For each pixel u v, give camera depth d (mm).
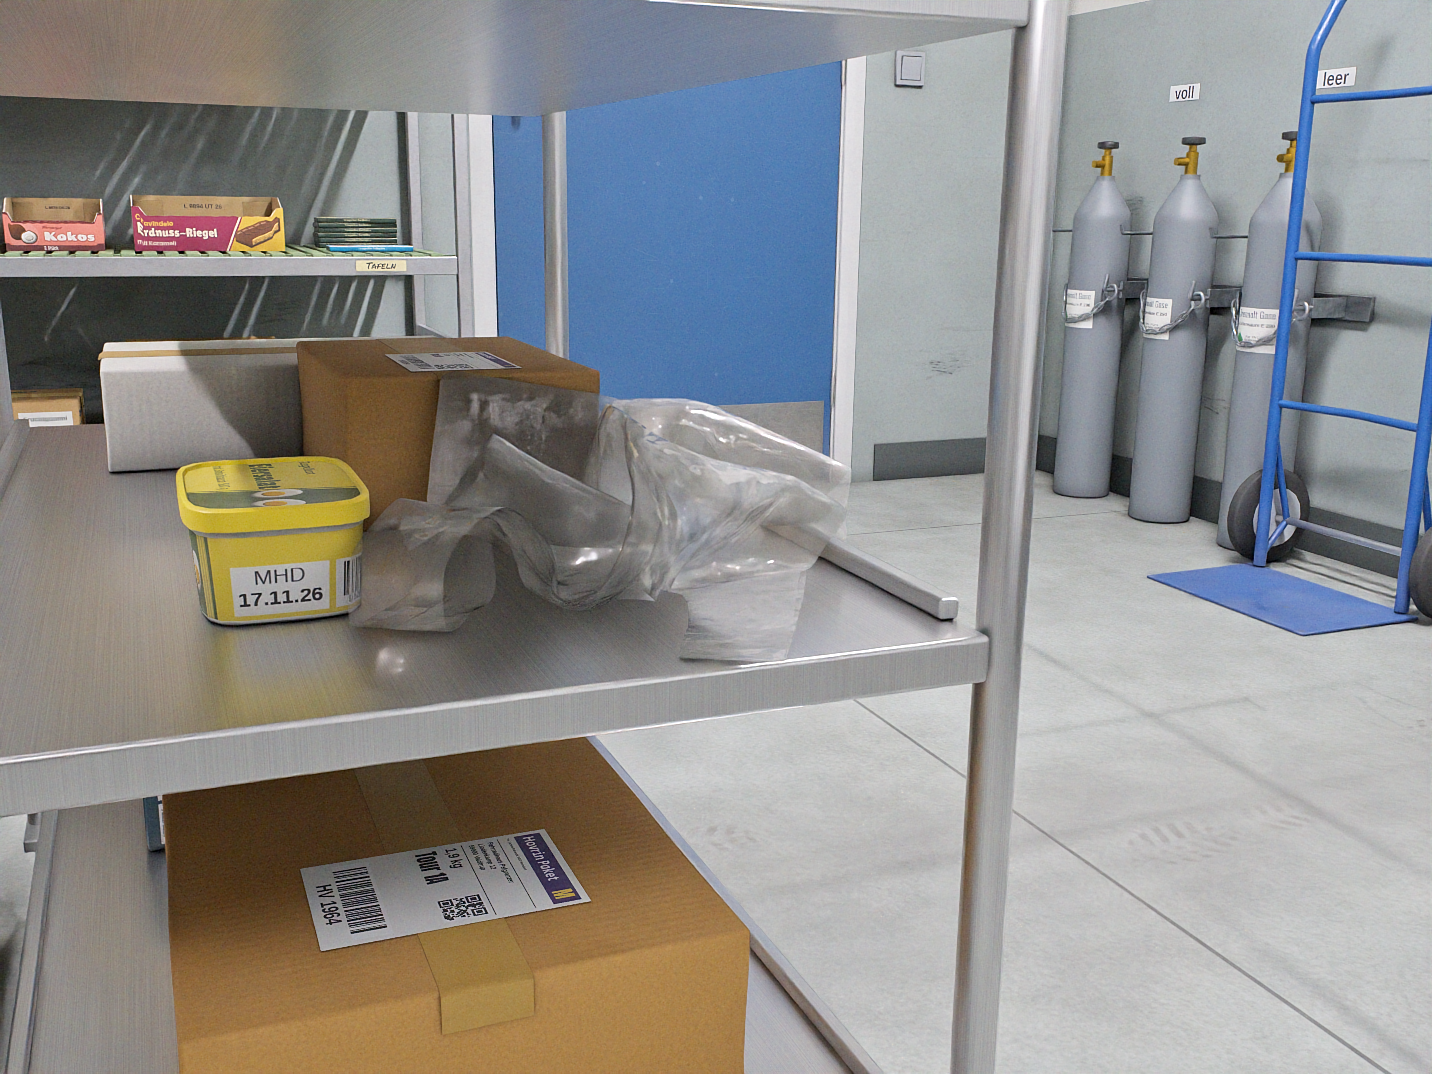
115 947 1000
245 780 573
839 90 3448
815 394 3612
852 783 1785
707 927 770
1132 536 3132
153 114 2871
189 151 2911
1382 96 2500
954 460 3794
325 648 669
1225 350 3200
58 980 958
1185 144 3113
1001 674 712
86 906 1057
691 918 780
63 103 2806
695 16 610
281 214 2627
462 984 712
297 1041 681
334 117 3003
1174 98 3290
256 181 2973
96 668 637
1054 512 3365
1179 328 3148
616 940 756
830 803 1725
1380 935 1433
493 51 770
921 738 1937
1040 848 1613
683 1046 769
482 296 3210
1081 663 2262
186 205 2743
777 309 3517
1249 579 2755
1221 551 3007
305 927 766
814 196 3486
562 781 960
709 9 587
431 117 3079
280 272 2540
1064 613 2537
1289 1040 1251
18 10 630
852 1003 1297
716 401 3510
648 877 826
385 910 783
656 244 3358
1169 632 2433
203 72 938
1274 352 2885
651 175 3315
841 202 3512
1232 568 2836
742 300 3475
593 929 767
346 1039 690
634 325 3382
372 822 894
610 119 3247
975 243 3674
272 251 2616
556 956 739
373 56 809
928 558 2915
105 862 1126
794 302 3530
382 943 750
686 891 810
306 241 3038
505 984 716
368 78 963
